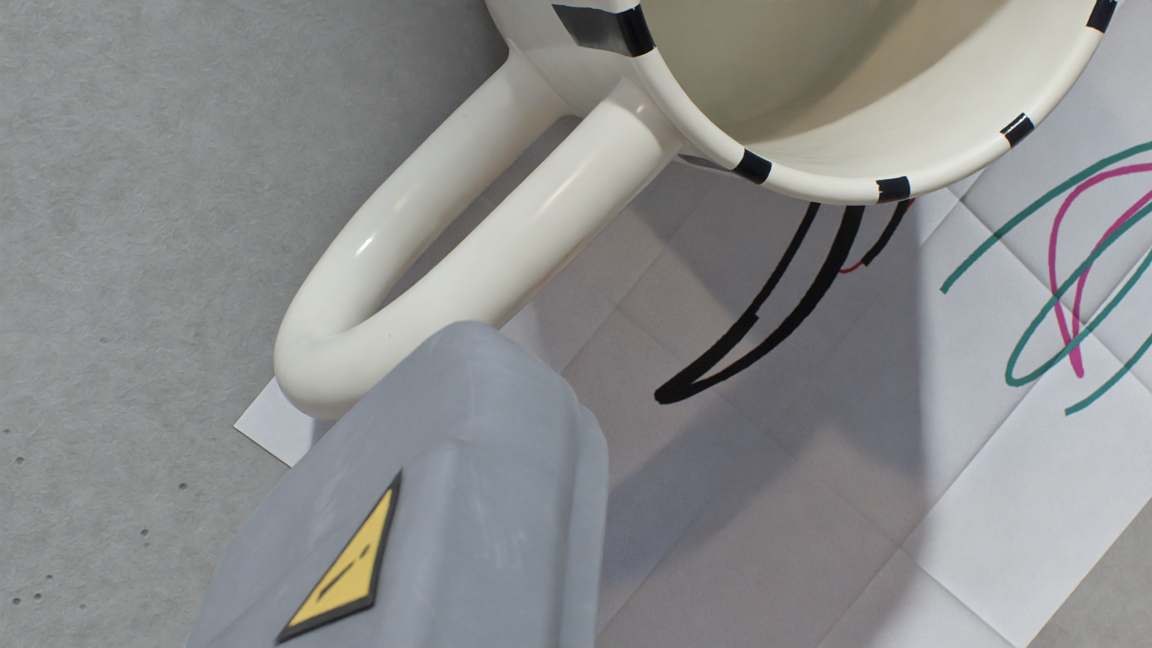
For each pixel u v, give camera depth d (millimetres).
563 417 97
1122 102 303
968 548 320
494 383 96
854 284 296
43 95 246
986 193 300
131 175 253
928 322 303
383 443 102
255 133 257
